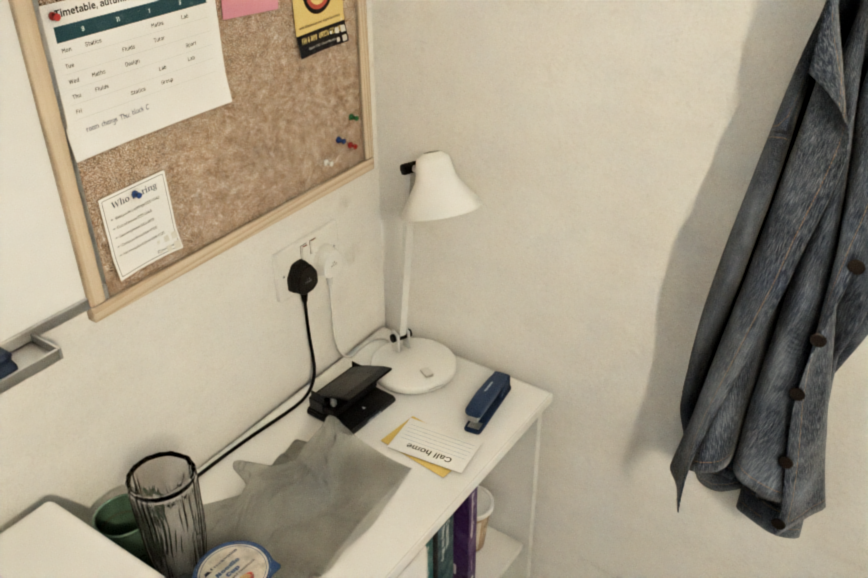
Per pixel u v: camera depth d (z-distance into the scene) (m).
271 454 1.323
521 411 1.404
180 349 1.217
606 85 1.175
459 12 1.257
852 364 1.149
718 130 1.113
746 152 1.105
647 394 1.369
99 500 1.173
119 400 1.150
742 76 1.066
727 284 1.030
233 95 1.144
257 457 1.318
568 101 1.219
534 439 1.495
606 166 1.230
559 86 1.217
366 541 1.174
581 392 1.447
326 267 1.390
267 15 1.153
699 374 1.172
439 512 1.218
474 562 1.543
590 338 1.385
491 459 1.309
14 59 0.883
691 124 1.130
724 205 1.154
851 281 1.007
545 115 1.250
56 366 1.049
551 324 1.419
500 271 1.431
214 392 1.303
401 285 1.432
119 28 0.970
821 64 0.859
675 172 1.173
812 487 1.126
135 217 1.066
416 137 1.407
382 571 1.131
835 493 1.252
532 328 1.446
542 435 1.545
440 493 1.249
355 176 1.410
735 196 1.139
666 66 1.115
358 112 1.377
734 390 1.072
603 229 1.280
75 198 0.982
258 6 1.132
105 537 0.991
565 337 1.414
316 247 1.384
